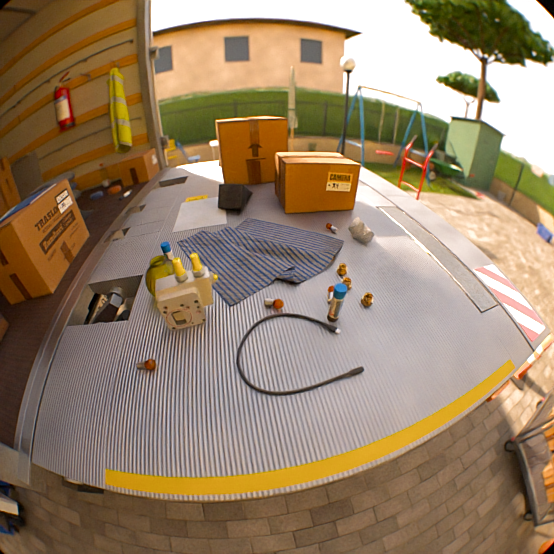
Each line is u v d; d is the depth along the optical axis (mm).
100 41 706
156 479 233
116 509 557
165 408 329
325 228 771
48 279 519
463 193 4203
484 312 459
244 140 968
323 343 433
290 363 403
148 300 524
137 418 308
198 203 966
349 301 515
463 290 535
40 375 325
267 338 445
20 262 423
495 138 3733
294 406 341
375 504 653
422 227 808
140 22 701
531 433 517
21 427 212
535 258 2176
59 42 496
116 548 361
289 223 798
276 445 292
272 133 975
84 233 777
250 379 379
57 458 203
